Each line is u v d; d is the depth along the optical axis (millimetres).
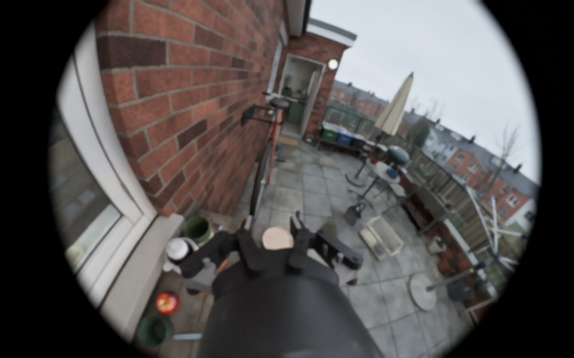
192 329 234
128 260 242
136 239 288
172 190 425
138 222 303
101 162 180
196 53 358
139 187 307
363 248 1519
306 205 1928
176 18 217
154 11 153
